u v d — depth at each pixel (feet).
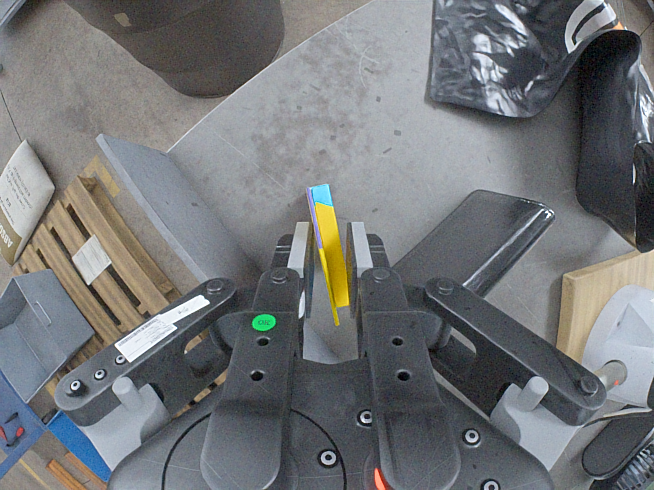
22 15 2.985
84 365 0.183
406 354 0.191
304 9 3.555
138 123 3.614
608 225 0.771
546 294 0.781
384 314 0.227
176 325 0.233
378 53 0.656
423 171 0.704
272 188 0.686
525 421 0.171
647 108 0.651
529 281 0.769
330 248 0.418
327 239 0.416
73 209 3.546
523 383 0.193
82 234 3.754
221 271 0.503
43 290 3.003
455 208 0.720
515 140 0.709
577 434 0.911
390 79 0.667
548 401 0.173
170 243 0.429
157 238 3.861
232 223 0.690
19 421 3.405
